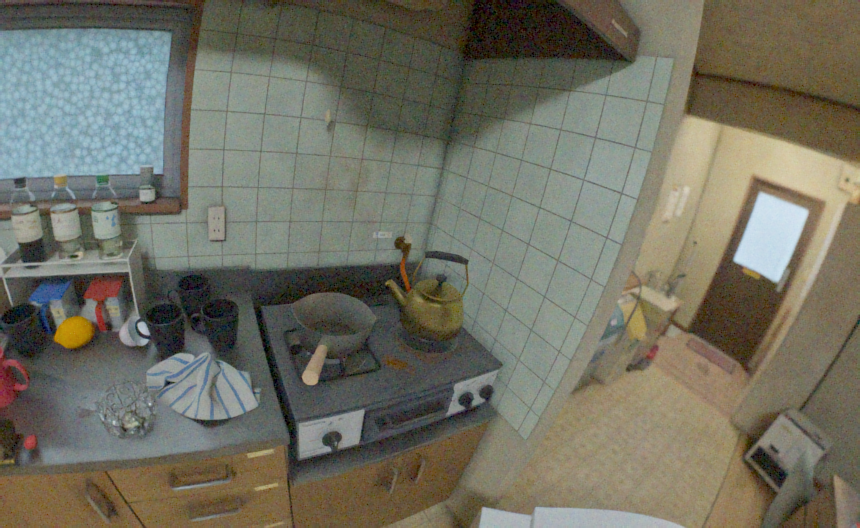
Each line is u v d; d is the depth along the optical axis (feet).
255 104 2.534
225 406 1.877
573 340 2.420
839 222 3.897
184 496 1.655
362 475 2.477
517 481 4.410
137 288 2.233
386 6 2.673
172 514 1.660
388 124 3.222
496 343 3.148
